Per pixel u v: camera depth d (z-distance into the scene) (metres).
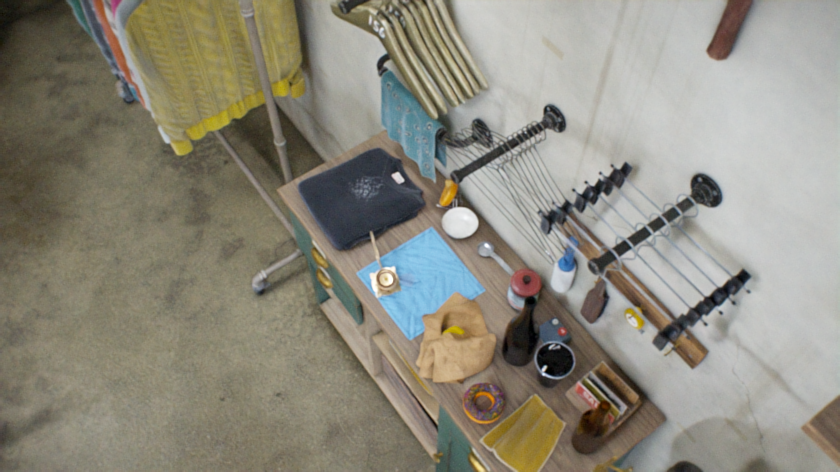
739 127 1.250
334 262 2.211
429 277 2.186
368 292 2.162
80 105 3.580
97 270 3.133
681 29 1.244
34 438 2.779
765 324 1.455
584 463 1.919
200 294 3.078
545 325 2.082
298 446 2.767
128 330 2.997
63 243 3.198
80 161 3.414
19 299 3.065
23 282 3.104
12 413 2.827
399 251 2.229
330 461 2.739
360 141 2.867
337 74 2.697
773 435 1.624
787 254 1.309
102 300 3.064
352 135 2.908
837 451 1.089
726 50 1.159
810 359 1.400
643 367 1.945
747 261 1.404
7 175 3.375
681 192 1.459
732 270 1.453
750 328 1.499
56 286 3.095
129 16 2.247
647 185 1.536
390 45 1.723
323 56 2.721
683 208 1.361
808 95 1.107
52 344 2.967
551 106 1.661
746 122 1.232
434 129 2.001
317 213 2.249
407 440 2.779
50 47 3.768
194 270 3.134
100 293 3.080
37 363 2.927
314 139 3.370
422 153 2.131
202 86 2.521
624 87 1.438
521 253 2.198
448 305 2.130
